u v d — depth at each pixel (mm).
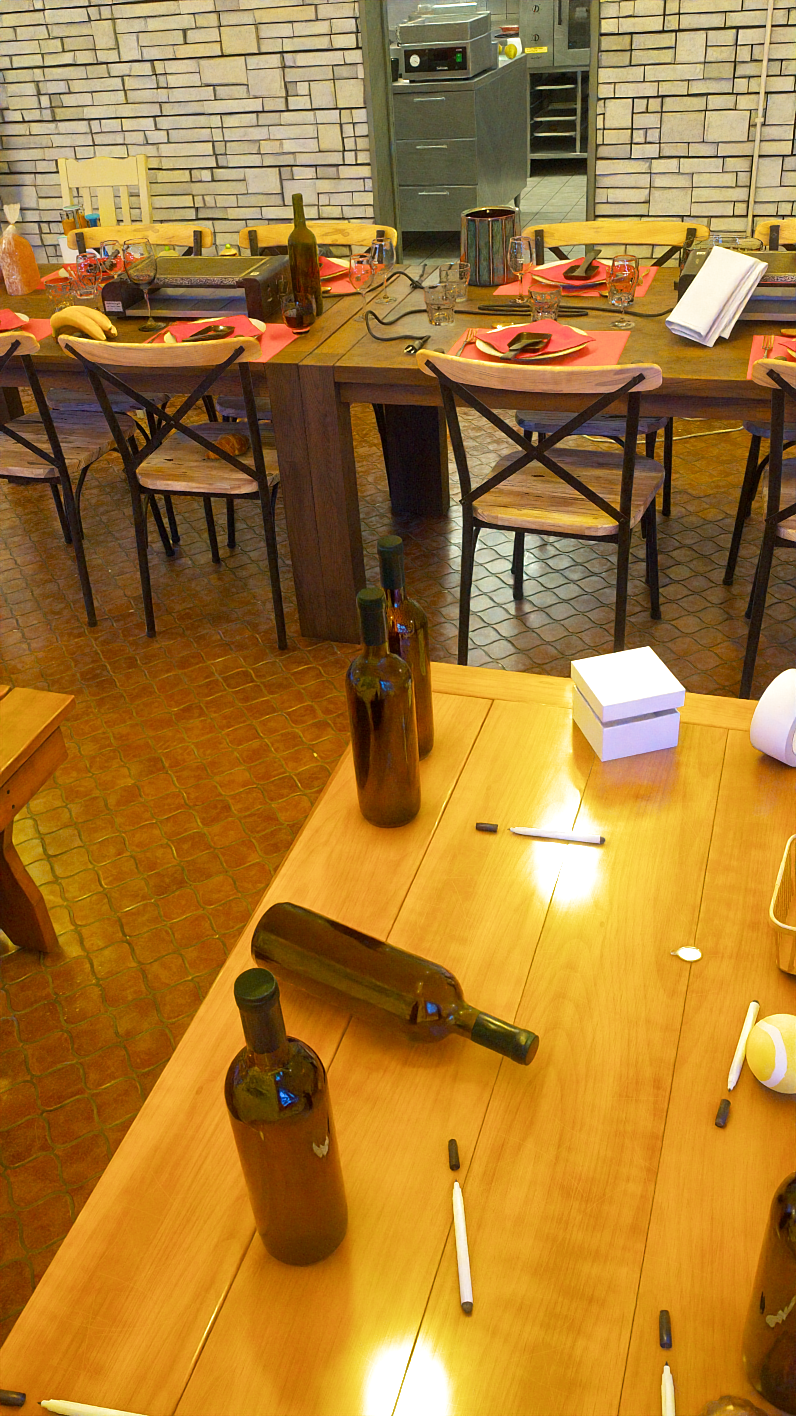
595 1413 798
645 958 1138
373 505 3832
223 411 3394
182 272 3039
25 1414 826
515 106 6765
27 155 5009
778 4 3828
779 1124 974
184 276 3009
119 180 4595
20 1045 2054
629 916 1187
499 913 1205
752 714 1459
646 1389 808
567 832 1289
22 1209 1785
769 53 3910
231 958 1181
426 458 3623
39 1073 1999
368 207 4642
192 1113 1029
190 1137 1008
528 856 1274
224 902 2320
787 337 2583
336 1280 891
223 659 3095
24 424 3400
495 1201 936
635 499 2656
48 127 4896
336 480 2834
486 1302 868
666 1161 954
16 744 2047
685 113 4098
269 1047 779
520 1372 824
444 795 1373
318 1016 1110
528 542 3523
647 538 2923
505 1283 879
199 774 2678
